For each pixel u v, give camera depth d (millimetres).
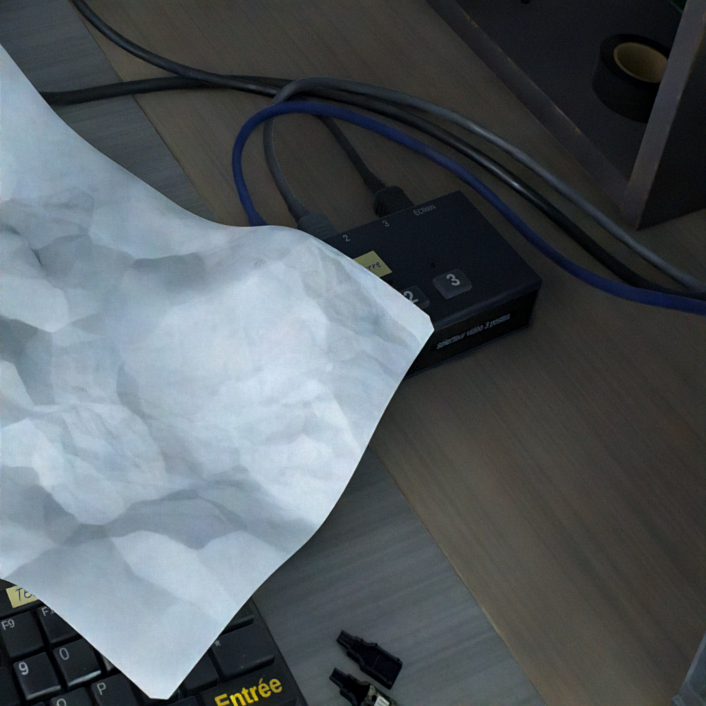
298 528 684
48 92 896
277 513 690
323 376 726
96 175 860
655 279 846
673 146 845
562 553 703
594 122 914
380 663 650
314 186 875
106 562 651
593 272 795
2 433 720
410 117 920
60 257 810
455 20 997
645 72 948
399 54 978
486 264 790
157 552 656
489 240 804
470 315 767
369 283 758
